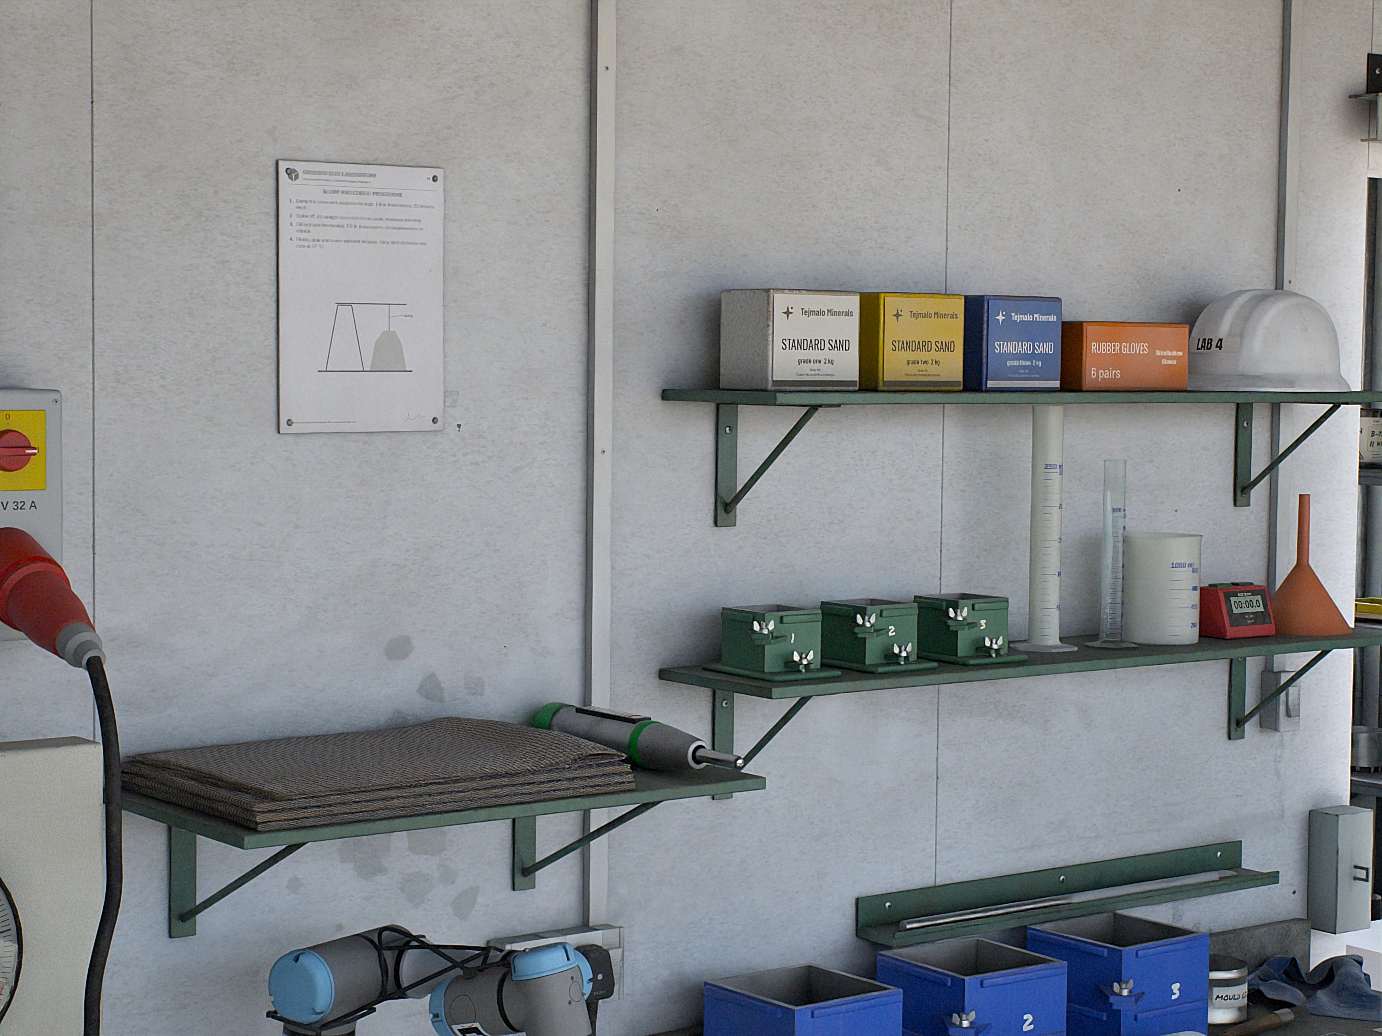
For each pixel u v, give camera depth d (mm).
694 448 3248
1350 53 3944
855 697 3430
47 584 2545
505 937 3118
